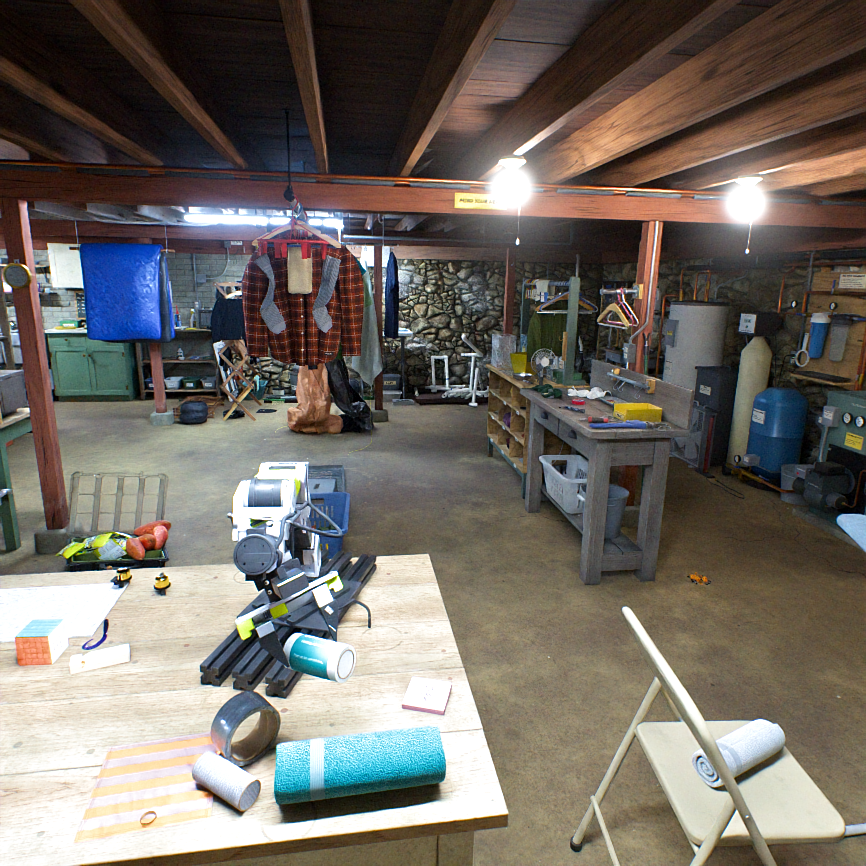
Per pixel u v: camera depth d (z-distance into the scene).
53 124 2.692
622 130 2.350
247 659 1.120
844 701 2.313
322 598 0.914
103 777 0.899
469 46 1.345
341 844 0.822
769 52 1.539
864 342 4.097
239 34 1.766
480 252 8.254
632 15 1.424
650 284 3.619
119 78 2.181
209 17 1.654
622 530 3.882
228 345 6.448
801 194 3.562
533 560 3.439
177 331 7.899
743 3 1.516
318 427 6.163
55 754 0.942
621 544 3.249
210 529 3.778
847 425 3.807
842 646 2.668
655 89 2.099
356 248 7.995
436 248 8.152
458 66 1.472
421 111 2.155
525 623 2.801
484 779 0.910
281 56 1.937
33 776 0.900
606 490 3.054
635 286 3.675
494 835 1.725
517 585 3.152
